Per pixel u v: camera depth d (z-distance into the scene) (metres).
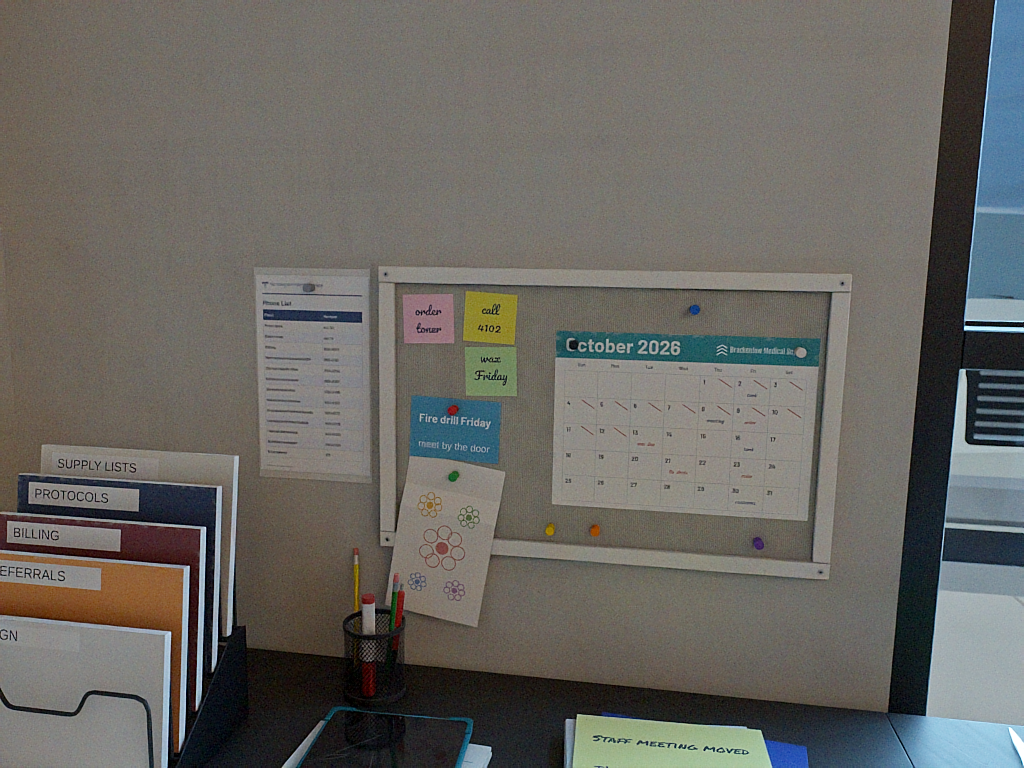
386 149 1.084
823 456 1.027
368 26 1.065
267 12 1.085
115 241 1.170
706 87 1.006
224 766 0.922
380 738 0.949
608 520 1.093
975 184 0.974
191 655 0.910
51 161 1.169
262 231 1.130
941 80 0.961
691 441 1.059
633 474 1.078
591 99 1.031
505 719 1.025
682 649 1.113
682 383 1.050
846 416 1.033
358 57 1.073
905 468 1.030
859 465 1.039
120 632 0.852
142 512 0.952
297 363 1.146
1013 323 1.053
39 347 1.215
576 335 1.065
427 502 1.127
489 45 1.043
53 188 1.174
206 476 0.979
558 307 1.064
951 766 0.944
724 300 1.028
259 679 1.113
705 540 1.075
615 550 1.090
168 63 1.119
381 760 0.908
